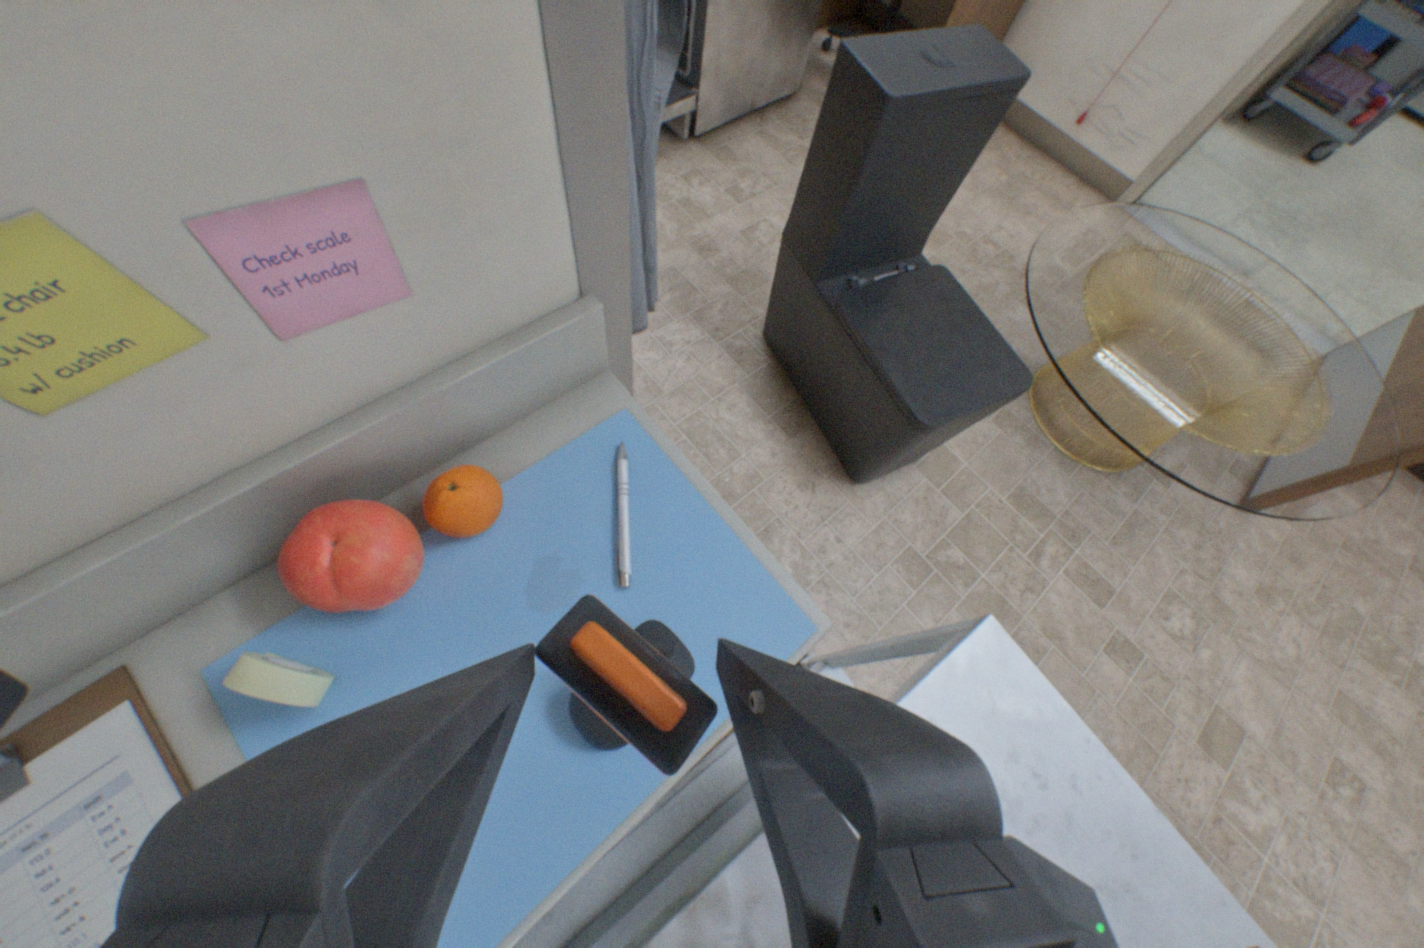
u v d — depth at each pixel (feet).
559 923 2.655
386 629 1.242
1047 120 7.412
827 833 0.315
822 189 3.546
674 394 4.946
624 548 1.374
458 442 1.411
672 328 5.273
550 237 1.163
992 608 4.508
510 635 1.276
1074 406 5.635
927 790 0.220
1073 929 1.296
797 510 4.626
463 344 1.231
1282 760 4.320
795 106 7.212
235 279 0.806
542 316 1.341
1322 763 4.360
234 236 0.763
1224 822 4.044
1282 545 5.259
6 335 0.677
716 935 1.386
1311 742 4.424
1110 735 4.197
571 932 2.647
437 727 0.257
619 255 1.356
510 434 1.508
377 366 1.112
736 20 5.641
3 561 0.895
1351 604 5.081
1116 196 7.300
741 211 6.154
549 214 1.114
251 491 1.067
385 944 0.249
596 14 0.866
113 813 1.028
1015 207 6.983
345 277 0.919
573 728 1.212
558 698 1.234
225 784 0.196
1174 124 6.462
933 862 0.209
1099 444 5.462
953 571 4.601
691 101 6.033
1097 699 4.306
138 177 0.651
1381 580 5.258
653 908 2.474
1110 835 1.633
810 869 0.295
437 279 1.050
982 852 0.215
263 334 0.900
